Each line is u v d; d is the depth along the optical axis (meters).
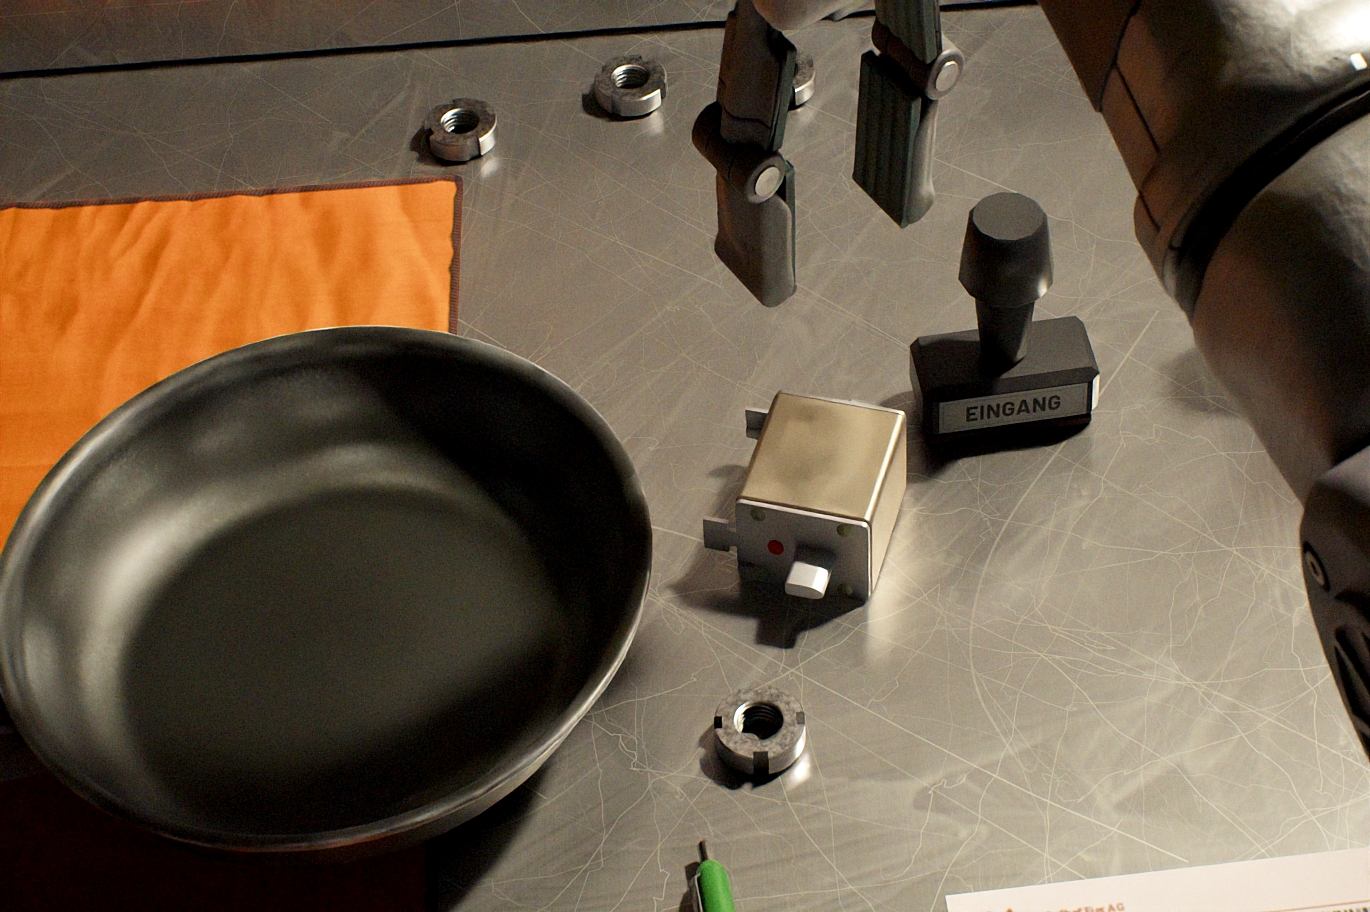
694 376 0.965
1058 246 1.003
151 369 0.982
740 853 0.819
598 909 0.808
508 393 0.914
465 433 0.925
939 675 0.863
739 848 0.820
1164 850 0.811
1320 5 0.551
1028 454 0.929
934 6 0.776
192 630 0.888
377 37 1.105
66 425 0.964
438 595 0.891
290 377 0.929
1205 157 0.549
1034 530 0.904
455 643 0.876
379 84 1.094
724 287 0.998
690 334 0.981
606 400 0.959
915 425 0.942
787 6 0.718
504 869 0.820
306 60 1.108
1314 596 0.535
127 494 0.907
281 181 1.055
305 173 1.057
